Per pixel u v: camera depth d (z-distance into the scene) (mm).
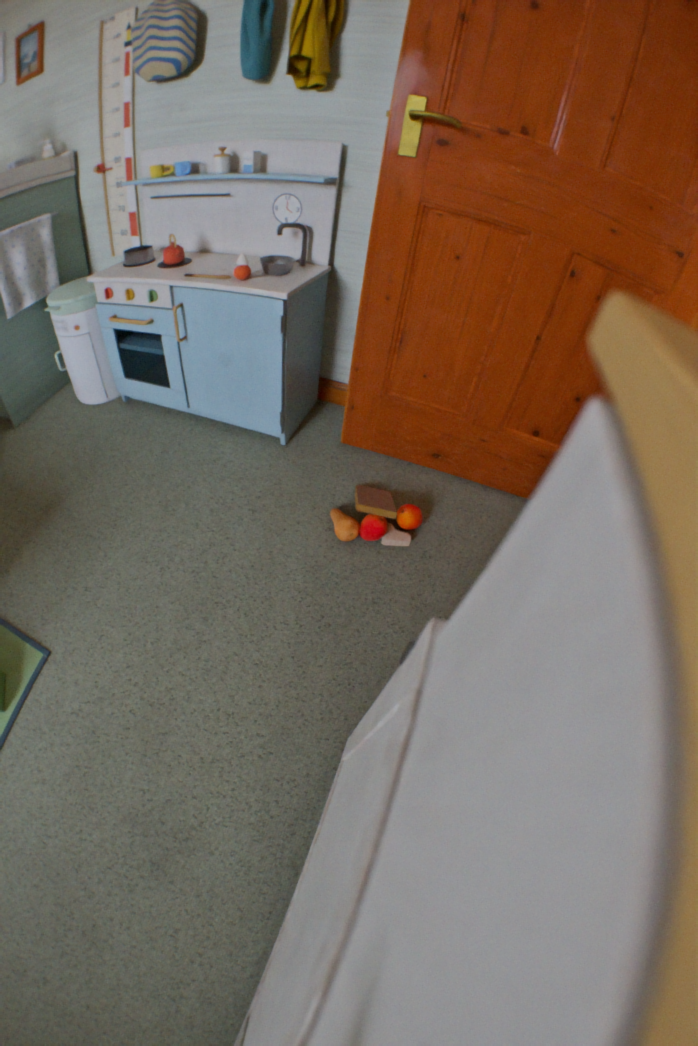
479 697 130
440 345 993
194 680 795
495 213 687
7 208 731
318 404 1469
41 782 568
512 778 82
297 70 598
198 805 631
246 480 1180
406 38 414
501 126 537
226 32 525
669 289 661
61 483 1072
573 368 921
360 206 928
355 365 1094
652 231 583
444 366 1037
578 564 92
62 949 346
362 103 686
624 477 83
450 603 1010
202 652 839
